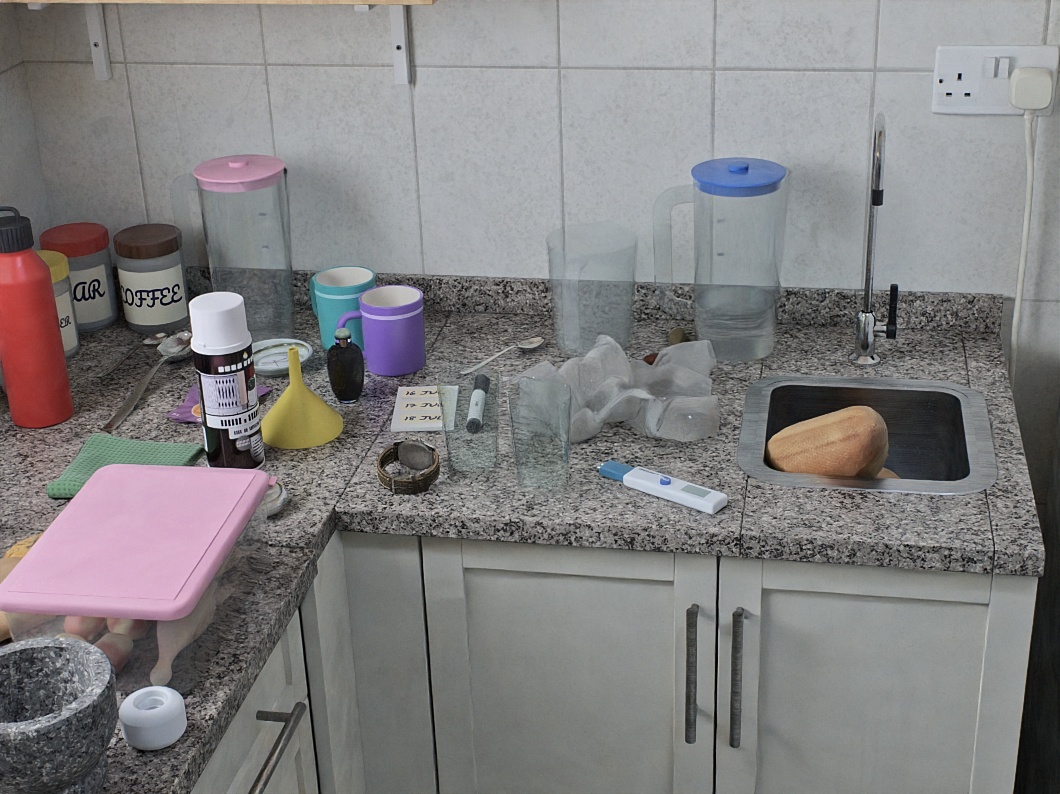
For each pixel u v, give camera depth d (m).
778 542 1.634
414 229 2.197
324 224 2.218
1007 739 1.706
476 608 1.771
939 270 2.084
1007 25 1.940
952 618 1.666
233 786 1.515
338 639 1.758
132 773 1.315
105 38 2.157
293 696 1.665
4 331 1.869
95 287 2.175
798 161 2.057
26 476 1.808
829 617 1.693
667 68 2.038
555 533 1.678
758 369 2.007
